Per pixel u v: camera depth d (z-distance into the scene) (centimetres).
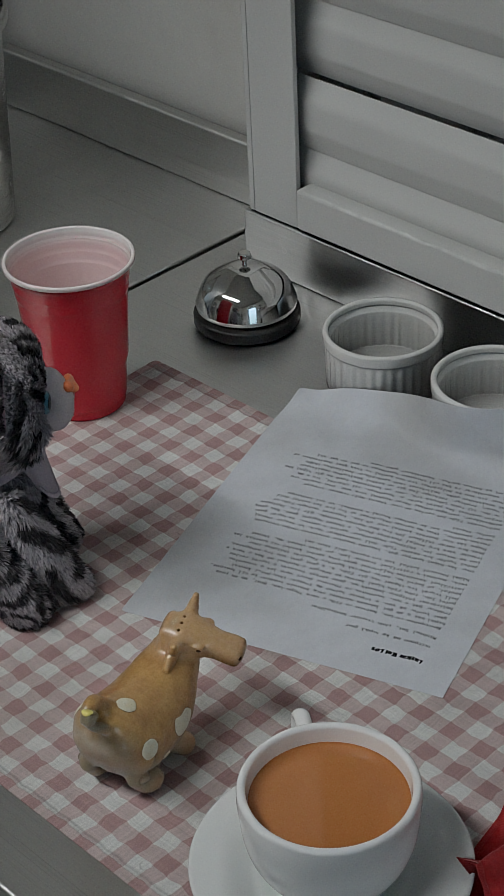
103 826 100.9
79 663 112.2
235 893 94.4
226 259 154.2
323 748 96.4
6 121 157.2
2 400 105.8
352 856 89.1
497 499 124.4
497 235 133.6
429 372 133.8
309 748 96.5
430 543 120.5
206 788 103.0
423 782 99.9
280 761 95.8
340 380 134.3
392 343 140.0
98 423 134.2
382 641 112.6
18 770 104.9
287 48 139.0
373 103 137.4
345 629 113.7
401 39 133.4
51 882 97.9
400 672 110.1
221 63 158.9
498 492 125.0
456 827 97.1
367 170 141.0
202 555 120.5
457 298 137.2
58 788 103.5
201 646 102.5
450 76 130.9
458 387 132.8
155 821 101.1
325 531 122.0
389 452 129.5
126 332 132.6
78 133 176.4
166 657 102.4
